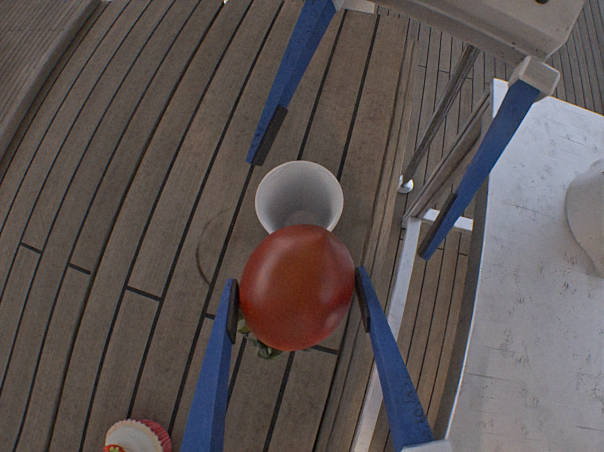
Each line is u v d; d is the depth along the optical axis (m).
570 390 0.346
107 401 0.333
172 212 0.400
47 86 0.490
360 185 0.399
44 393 0.336
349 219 0.387
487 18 0.124
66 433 0.320
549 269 0.396
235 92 0.450
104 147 0.437
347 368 0.365
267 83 0.452
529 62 0.123
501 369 0.363
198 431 0.105
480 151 0.140
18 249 0.398
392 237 1.137
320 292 0.141
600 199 0.360
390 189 0.427
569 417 0.335
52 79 0.494
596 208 0.366
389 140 0.449
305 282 0.140
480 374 0.363
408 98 0.469
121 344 0.354
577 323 0.371
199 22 0.502
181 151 0.425
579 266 0.394
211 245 0.385
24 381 0.341
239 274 0.373
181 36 0.494
